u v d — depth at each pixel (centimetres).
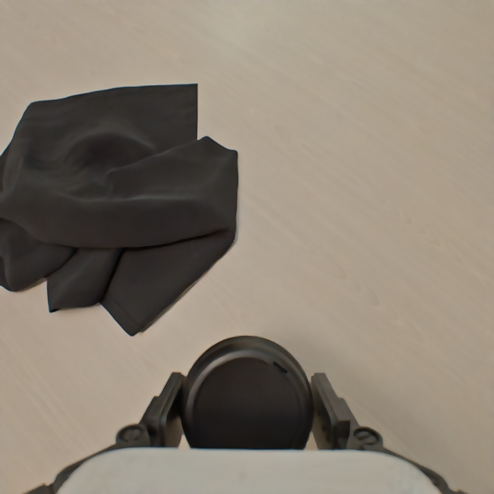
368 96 29.9
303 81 30.5
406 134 28.3
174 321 23.0
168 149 27.8
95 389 21.4
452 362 21.8
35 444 20.1
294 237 25.1
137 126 28.7
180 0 34.9
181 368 21.9
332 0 34.8
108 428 20.5
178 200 22.9
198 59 31.6
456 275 23.9
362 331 22.6
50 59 32.1
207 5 34.6
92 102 29.7
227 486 6.2
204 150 27.1
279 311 23.2
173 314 23.2
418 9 34.4
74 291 21.3
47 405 21.0
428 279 23.8
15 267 22.7
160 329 22.8
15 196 21.7
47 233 22.3
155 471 6.6
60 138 27.9
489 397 20.9
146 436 9.7
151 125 28.7
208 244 24.4
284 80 30.6
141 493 6.0
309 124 28.7
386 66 31.2
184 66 31.3
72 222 21.8
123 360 22.1
